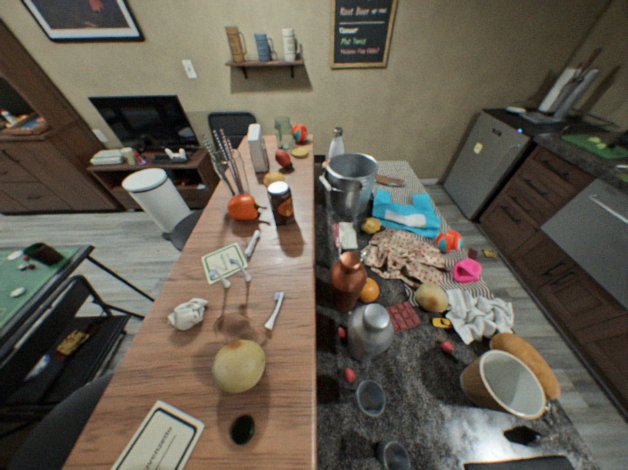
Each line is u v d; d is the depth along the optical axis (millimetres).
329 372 478
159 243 1960
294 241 551
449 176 2308
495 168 1653
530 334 1365
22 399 812
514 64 1694
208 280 471
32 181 1920
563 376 1207
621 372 1063
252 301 437
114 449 290
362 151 2219
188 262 509
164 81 1709
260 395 329
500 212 1741
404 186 982
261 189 717
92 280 1693
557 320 1393
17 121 1774
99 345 942
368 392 418
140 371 353
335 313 572
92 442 295
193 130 1887
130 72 1658
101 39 1497
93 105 1696
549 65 1706
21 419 746
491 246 1880
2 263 952
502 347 456
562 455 381
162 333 395
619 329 1060
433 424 415
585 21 1516
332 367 484
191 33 1501
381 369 480
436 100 1875
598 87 1519
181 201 1886
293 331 394
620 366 1066
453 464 378
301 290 453
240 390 301
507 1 1430
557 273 1330
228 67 1653
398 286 625
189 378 345
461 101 1887
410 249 715
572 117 1644
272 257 516
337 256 706
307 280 470
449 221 2111
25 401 808
